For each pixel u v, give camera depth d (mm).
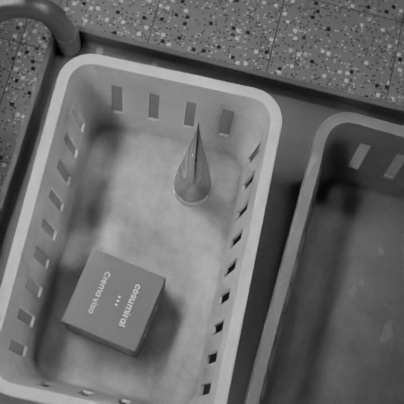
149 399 851
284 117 933
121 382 854
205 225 896
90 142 912
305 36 1910
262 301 883
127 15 1906
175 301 876
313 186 790
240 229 822
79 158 887
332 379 863
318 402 857
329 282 887
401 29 1923
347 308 881
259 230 778
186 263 886
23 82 1858
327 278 888
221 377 745
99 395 800
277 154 922
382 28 1921
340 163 880
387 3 1937
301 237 779
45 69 913
